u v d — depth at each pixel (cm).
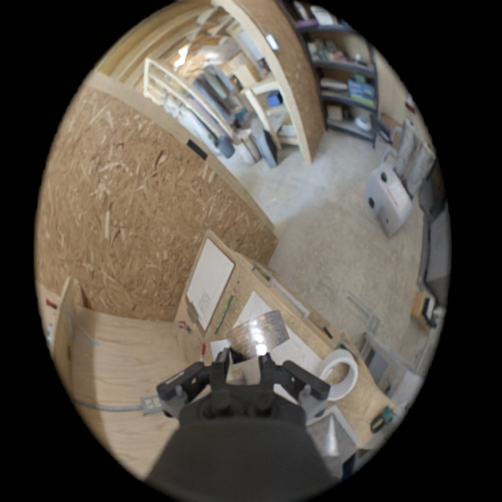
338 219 93.0
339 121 85.5
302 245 112.3
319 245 101.8
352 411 9.3
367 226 72.4
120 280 38.0
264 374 7.8
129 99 16.4
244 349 12.0
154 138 29.7
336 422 9.9
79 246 17.0
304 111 73.6
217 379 7.2
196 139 49.6
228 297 42.8
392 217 40.0
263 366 10.3
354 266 77.3
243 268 41.4
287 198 131.5
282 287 92.1
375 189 51.8
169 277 58.9
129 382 22.0
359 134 69.0
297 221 119.8
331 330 64.9
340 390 13.5
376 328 50.4
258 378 29.3
